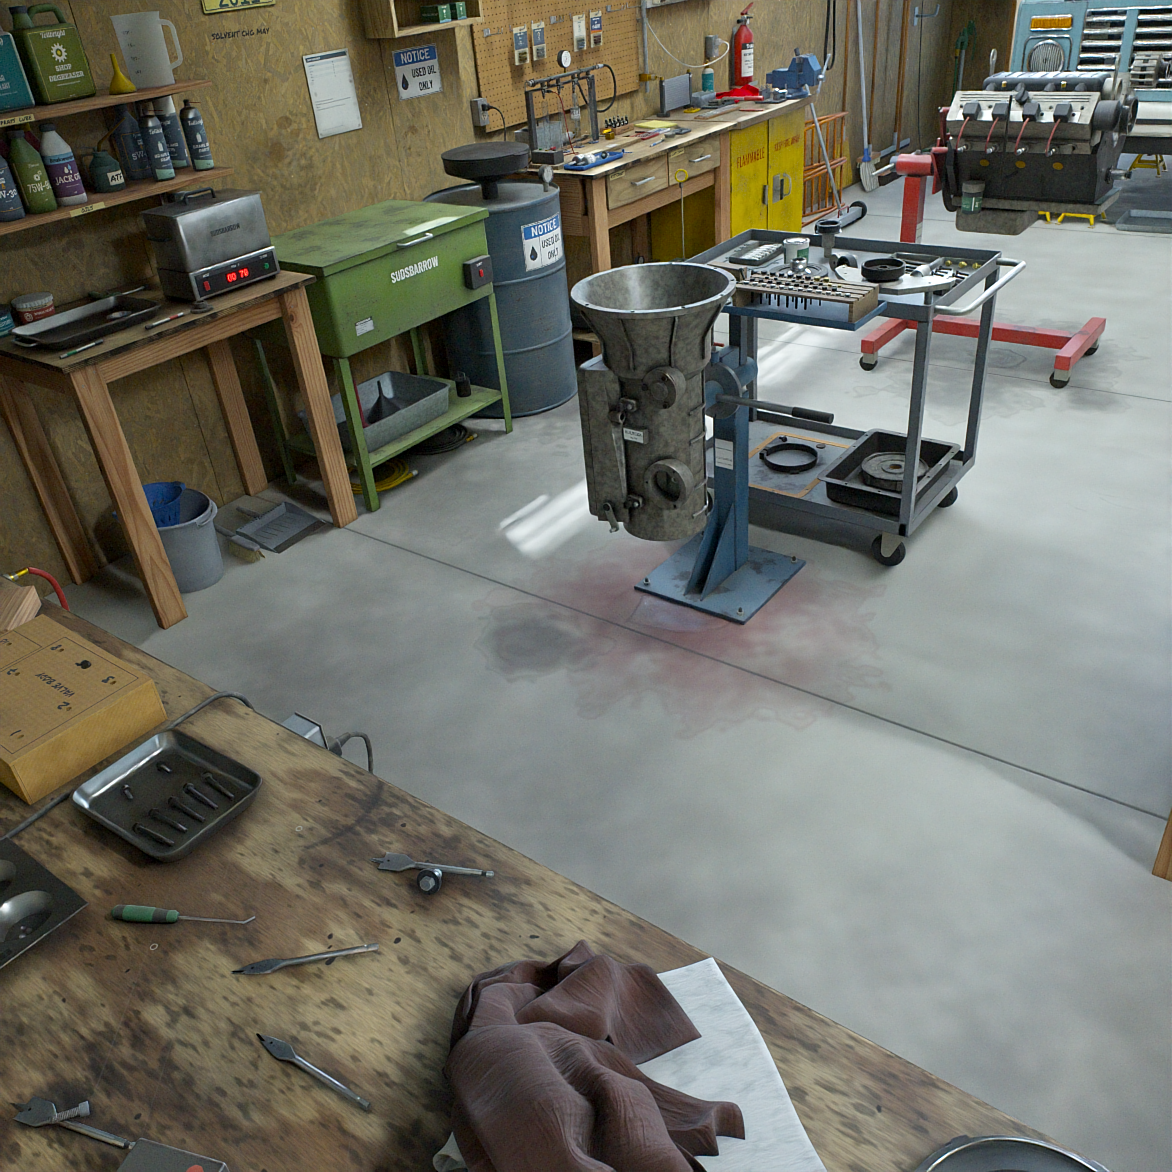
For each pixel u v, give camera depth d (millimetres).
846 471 3444
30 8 2922
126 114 3263
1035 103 3780
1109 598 3042
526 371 4446
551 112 4890
